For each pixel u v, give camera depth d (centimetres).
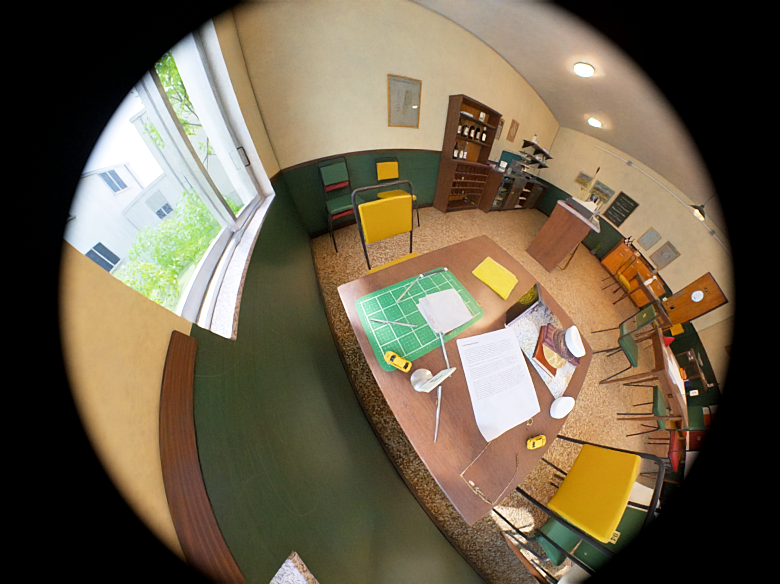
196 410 7.3
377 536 12.7
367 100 78.2
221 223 33.9
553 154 197.6
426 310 41.2
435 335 37.9
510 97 87.4
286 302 53.1
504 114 115.6
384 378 32.1
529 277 51.2
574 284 152.8
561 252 133.5
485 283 47.8
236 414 13.0
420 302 42.9
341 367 87.5
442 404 28.7
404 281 47.6
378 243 176.8
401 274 49.5
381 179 155.3
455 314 39.8
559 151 178.2
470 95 88.7
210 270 26.0
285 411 24.5
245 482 6.7
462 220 221.0
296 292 68.8
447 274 49.7
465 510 13.5
